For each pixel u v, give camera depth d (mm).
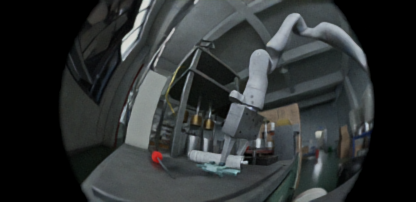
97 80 1012
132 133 390
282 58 3083
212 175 199
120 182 50
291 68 3927
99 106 1379
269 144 966
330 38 106
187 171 202
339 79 2408
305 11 1201
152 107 499
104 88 1499
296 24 234
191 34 3181
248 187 132
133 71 2967
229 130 283
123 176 66
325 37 128
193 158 362
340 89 2872
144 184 76
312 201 87
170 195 74
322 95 4875
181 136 669
